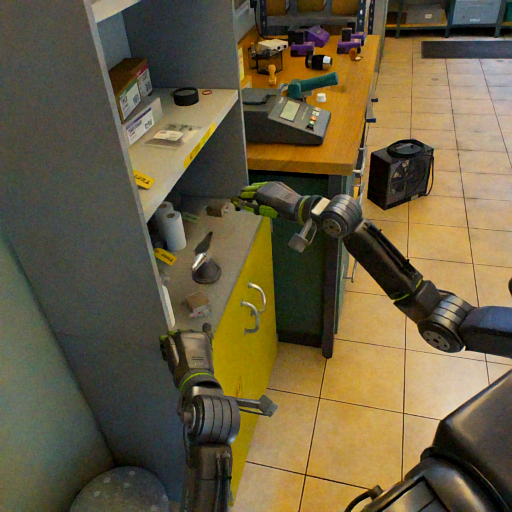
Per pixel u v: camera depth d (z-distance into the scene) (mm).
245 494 1527
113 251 867
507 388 527
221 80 1244
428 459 519
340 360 1909
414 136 3378
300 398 1787
